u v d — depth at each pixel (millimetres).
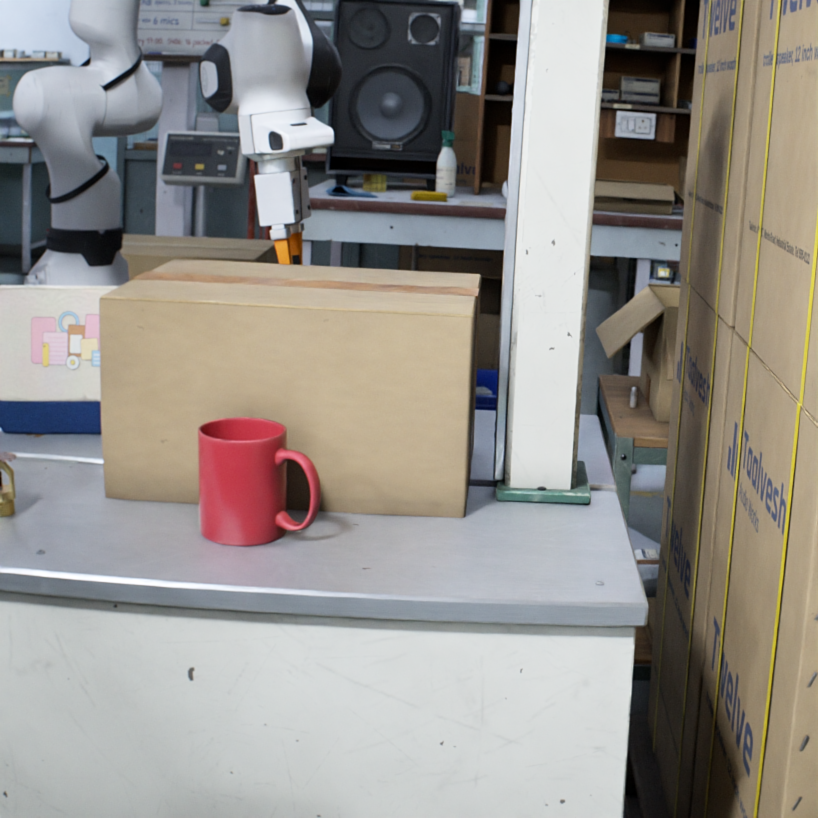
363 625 982
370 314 1117
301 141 1349
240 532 1032
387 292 1219
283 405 1120
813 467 1042
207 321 1095
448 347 1135
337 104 3955
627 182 4005
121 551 987
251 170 3984
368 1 3916
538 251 1197
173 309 1087
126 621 950
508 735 1021
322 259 5107
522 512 1202
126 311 1080
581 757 1035
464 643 999
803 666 1048
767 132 1318
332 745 999
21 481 1122
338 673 987
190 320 1092
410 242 3679
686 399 1799
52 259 1718
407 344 1129
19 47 7022
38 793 966
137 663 959
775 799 1108
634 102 4146
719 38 1655
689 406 1763
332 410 1129
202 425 1052
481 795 1029
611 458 4097
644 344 2360
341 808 1012
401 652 992
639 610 1004
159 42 3654
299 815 1007
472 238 3706
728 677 1373
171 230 3799
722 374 1511
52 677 949
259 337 1105
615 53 4416
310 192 3771
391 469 1149
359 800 1013
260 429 1093
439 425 1148
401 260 4725
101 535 1016
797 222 1157
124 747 971
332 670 986
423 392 1139
